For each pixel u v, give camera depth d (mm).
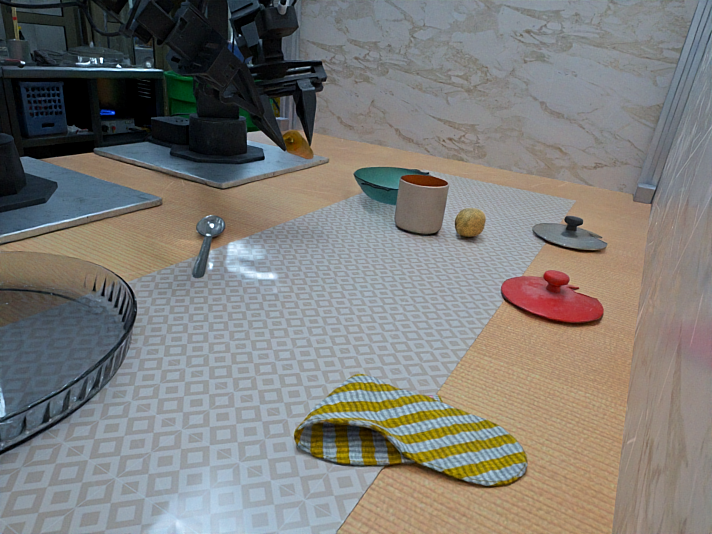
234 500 318
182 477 330
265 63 702
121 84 3032
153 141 1194
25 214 702
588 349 531
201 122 1084
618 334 568
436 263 708
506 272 701
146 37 575
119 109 3123
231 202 879
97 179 888
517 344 527
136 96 3237
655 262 606
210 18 1028
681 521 189
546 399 445
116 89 3005
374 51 1446
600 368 500
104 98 2975
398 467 357
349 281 627
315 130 1626
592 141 1241
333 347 488
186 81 2713
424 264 700
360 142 1548
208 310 530
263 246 706
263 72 716
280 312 540
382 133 1512
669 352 323
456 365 479
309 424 359
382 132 1511
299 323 523
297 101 749
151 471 333
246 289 582
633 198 1175
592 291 671
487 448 376
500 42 1275
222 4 1023
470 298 615
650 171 1174
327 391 425
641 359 447
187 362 444
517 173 1337
